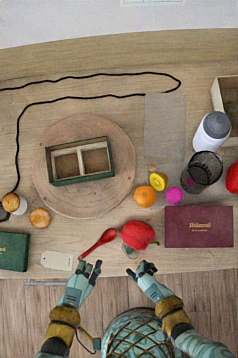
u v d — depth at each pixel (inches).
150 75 37.46
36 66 36.68
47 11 27.06
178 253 33.93
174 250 34.02
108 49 34.27
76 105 37.55
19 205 33.24
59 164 35.25
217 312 60.30
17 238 34.43
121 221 34.96
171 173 35.35
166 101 36.77
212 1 26.52
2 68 36.27
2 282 64.57
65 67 37.53
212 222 31.55
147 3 26.70
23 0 25.19
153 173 34.08
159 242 33.58
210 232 31.41
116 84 37.60
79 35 31.29
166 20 29.45
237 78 33.74
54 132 36.07
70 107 37.57
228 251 33.53
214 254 33.60
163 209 34.82
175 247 31.45
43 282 37.89
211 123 28.48
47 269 34.73
